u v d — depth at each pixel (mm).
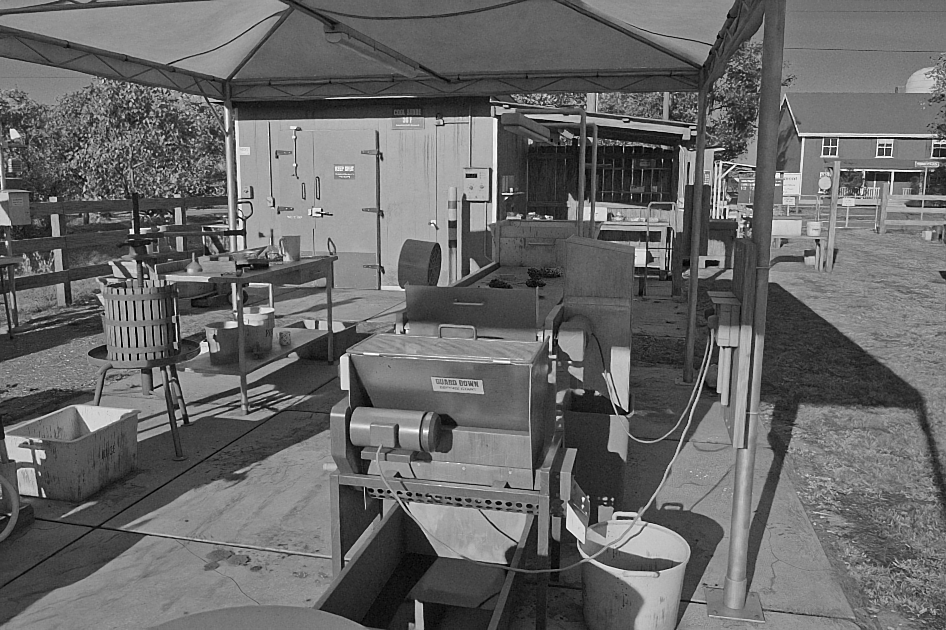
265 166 10063
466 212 9563
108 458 3486
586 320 2861
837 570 2730
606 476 3025
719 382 2493
